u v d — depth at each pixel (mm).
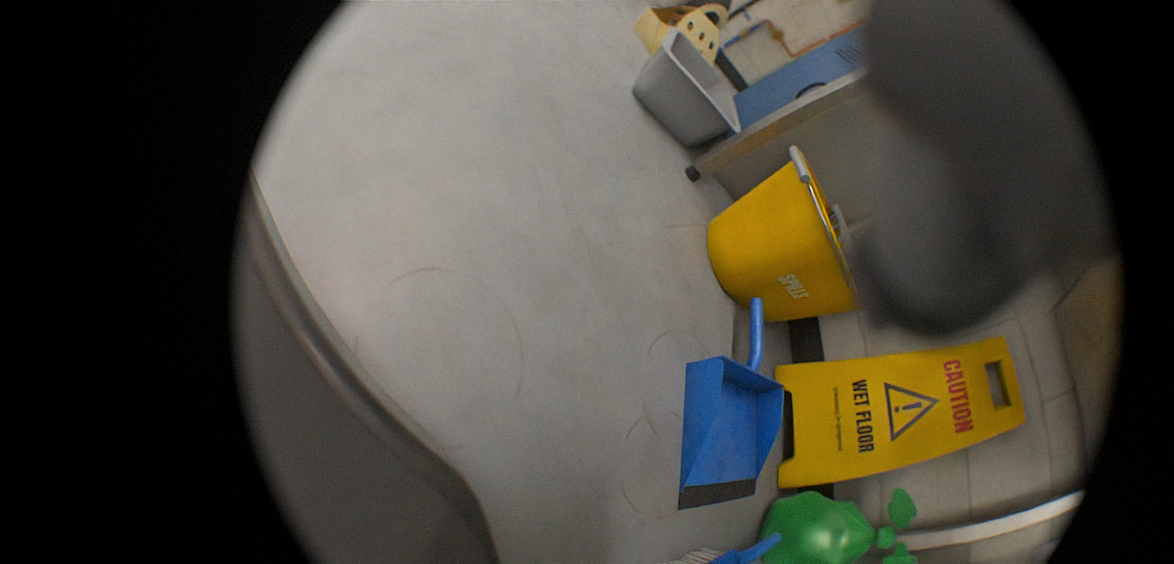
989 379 415
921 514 405
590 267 353
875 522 471
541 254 302
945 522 354
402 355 166
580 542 226
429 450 59
